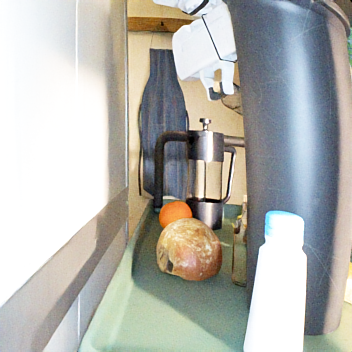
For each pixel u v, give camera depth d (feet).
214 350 1.234
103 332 1.171
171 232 1.881
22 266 1.167
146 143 8.274
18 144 1.075
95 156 2.108
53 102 1.350
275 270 1.066
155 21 7.582
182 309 1.535
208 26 1.803
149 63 7.933
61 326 1.615
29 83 1.112
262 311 1.112
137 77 8.070
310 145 1.103
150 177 8.368
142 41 7.827
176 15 7.492
